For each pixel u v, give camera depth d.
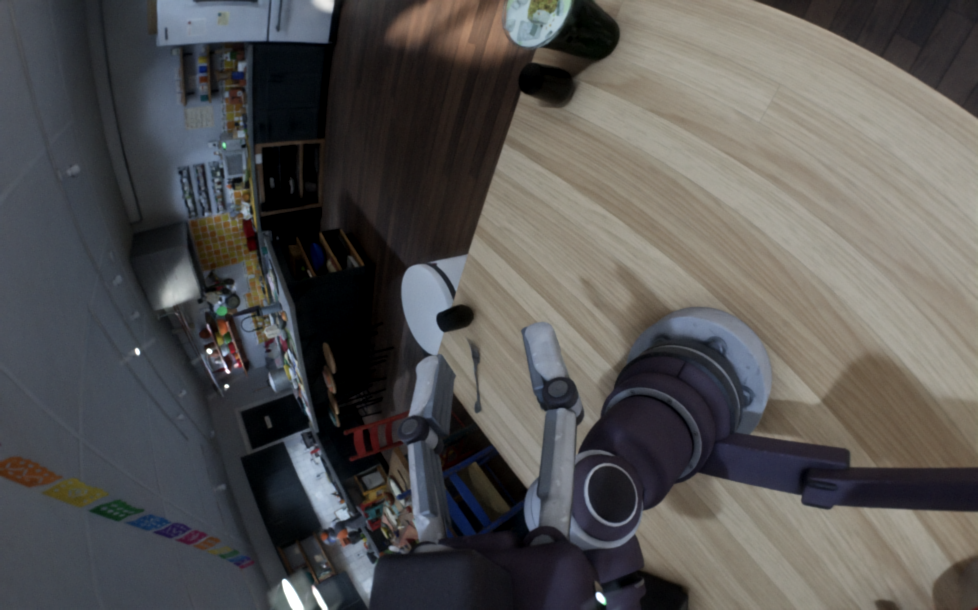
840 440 0.246
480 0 1.395
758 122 0.247
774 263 0.277
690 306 0.363
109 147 2.410
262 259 4.194
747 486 0.341
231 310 4.844
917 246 0.164
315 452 5.216
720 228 0.312
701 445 0.242
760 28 0.206
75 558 0.793
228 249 4.369
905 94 0.134
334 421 4.113
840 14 0.461
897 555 0.184
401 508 2.333
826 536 0.258
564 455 0.095
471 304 0.704
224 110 3.090
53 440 0.991
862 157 0.183
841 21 0.468
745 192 0.281
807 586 0.273
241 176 3.542
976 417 0.130
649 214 0.372
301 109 3.197
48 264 1.267
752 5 0.201
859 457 0.229
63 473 0.979
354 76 2.689
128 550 1.249
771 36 0.203
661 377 0.275
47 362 1.118
